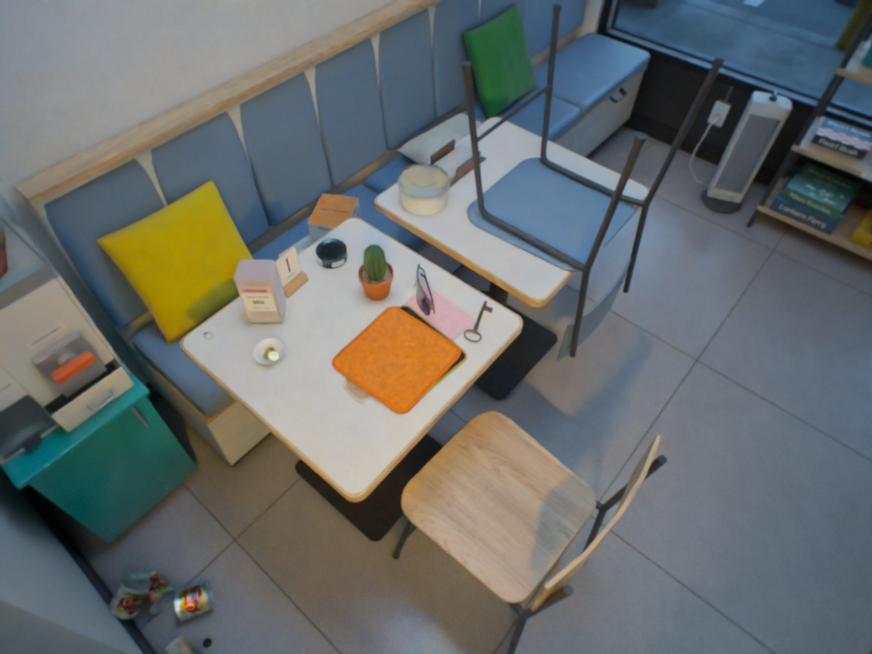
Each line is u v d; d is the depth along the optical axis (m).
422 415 1.264
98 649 1.301
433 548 1.814
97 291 1.622
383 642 1.651
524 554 1.363
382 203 1.703
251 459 1.998
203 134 1.644
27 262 1.183
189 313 1.690
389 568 1.776
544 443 2.040
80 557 1.759
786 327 2.367
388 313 1.428
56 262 1.574
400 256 1.567
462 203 1.704
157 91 1.542
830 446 2.036
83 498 1.577
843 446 2.036
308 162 1.993
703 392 2.172
